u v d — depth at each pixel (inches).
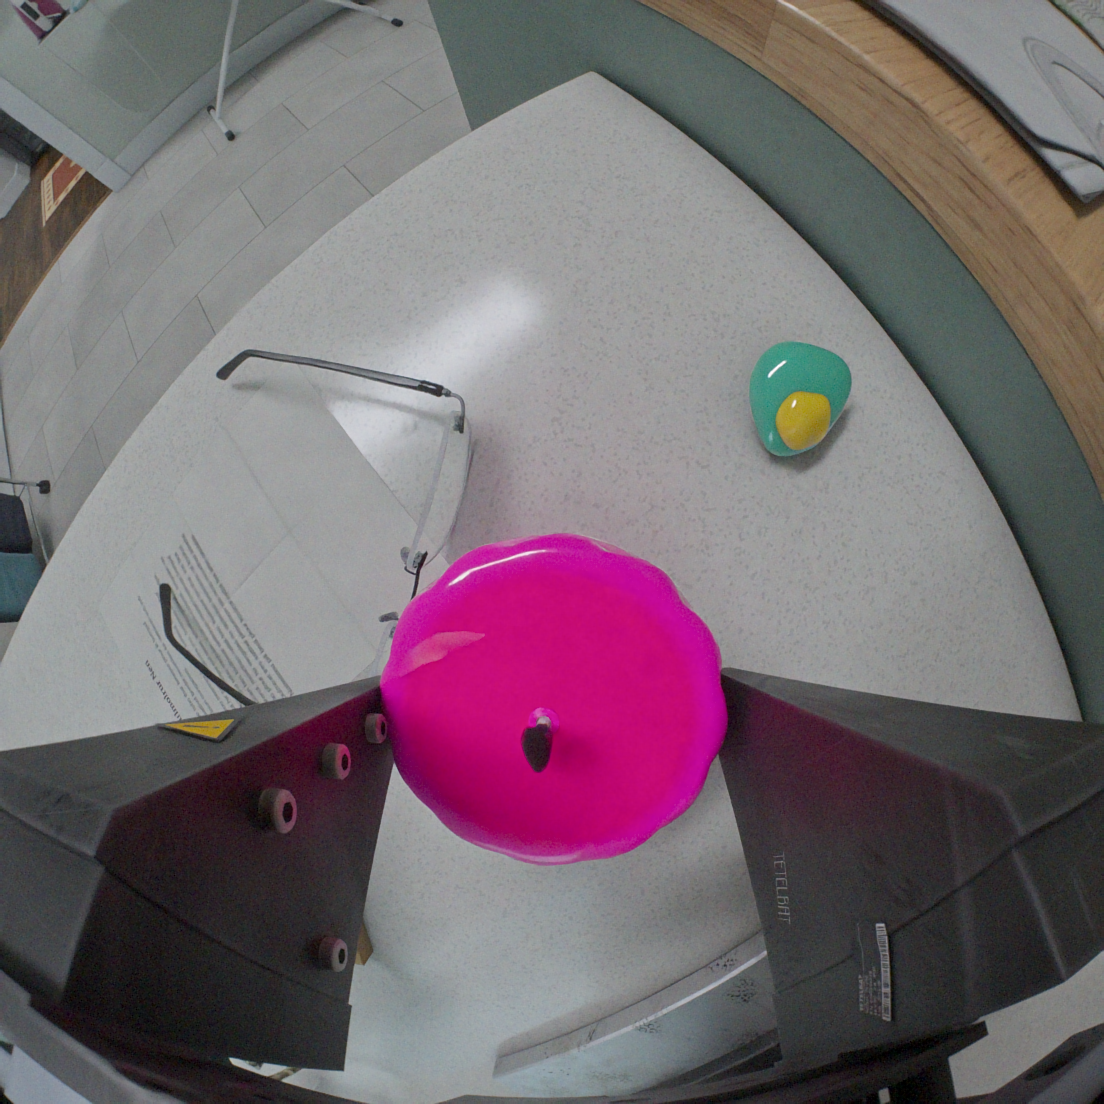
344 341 7.74
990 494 6.71
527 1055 6.83
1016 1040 4.35
